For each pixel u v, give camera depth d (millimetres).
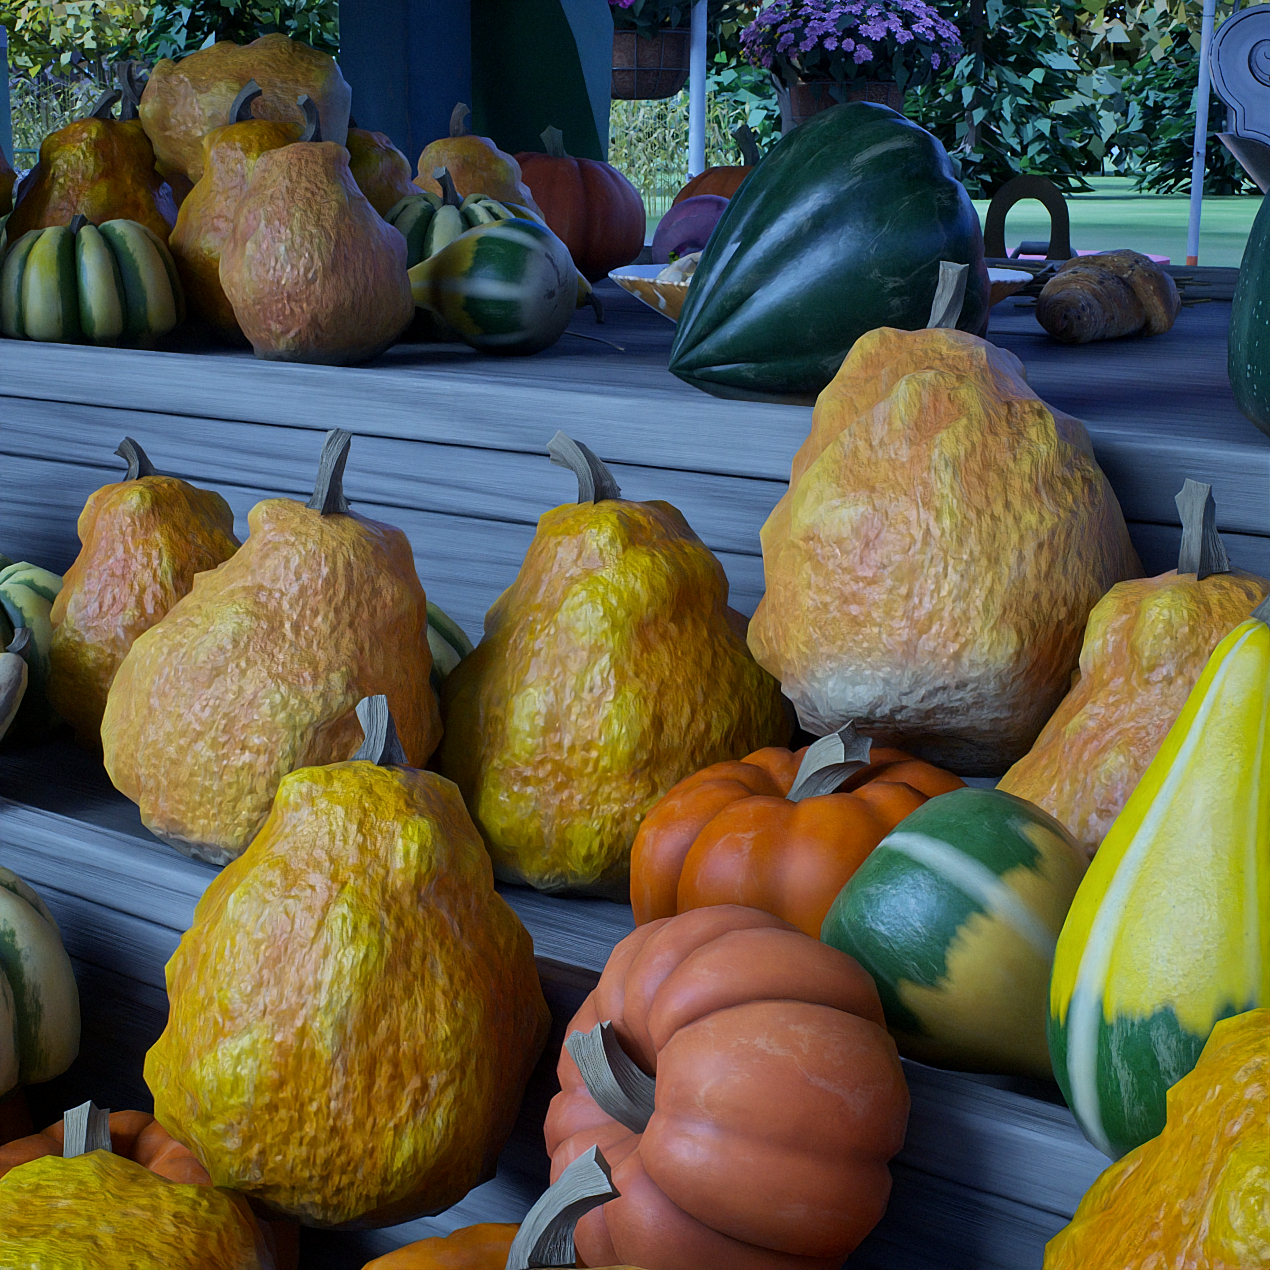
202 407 832
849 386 586
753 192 802
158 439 853
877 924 459
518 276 1051
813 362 793
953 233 774
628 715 590
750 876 529
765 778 573
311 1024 452
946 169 789
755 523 684
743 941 427
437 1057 458
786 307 784
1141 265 1170
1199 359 1079
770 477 676
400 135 1969
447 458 760
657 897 550
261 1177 461
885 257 770
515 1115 489
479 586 759
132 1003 621
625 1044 443
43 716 771
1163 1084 389
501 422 739
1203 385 957
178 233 1121
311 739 571
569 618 601
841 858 525
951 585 536
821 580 554
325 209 1003
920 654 538
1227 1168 330
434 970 462
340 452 591
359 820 468
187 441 843
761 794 566
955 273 615
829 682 554
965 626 534
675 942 438
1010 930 452
